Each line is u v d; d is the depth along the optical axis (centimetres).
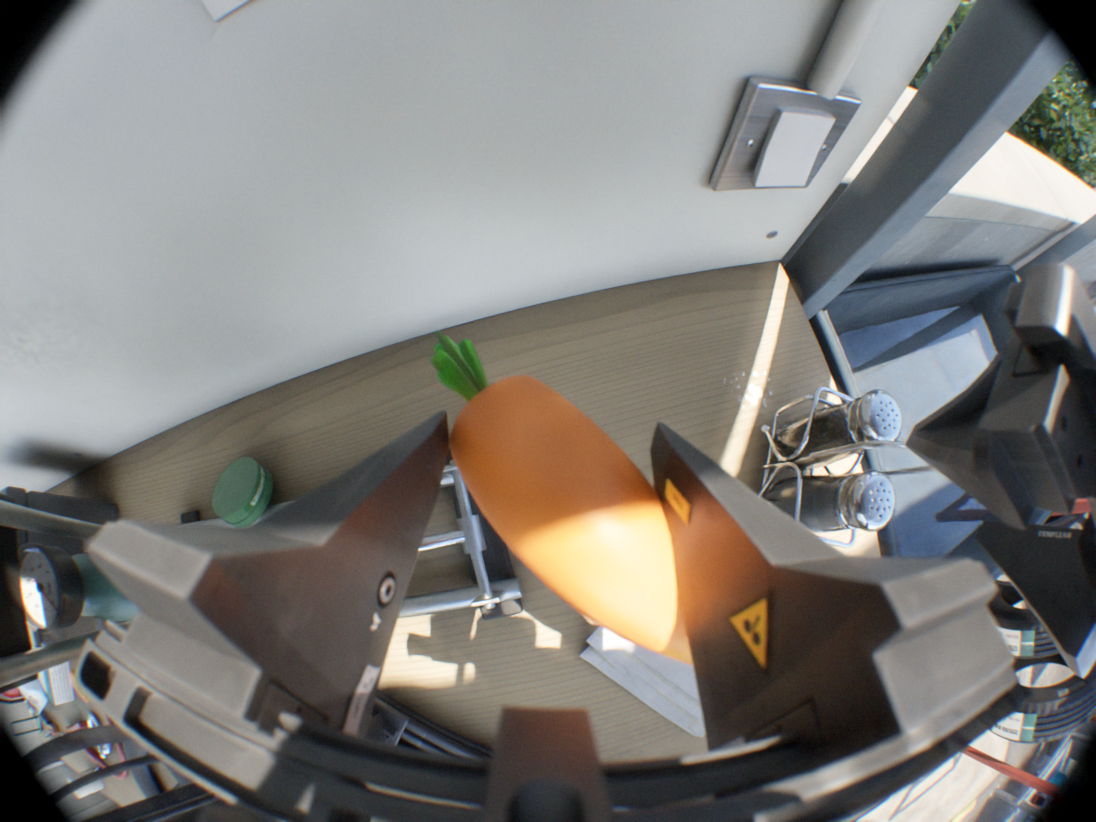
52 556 7.9
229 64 7.1
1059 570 5.1
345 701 5.3
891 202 19.1
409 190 17.1
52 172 5.0
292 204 15.0
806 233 33.8
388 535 7.2
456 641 26.4
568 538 8.6
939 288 47.1
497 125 14.7
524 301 31.4
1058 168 33.0
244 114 9.4
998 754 62.7
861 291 43.3
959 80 8.7
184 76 6.4
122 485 30.2
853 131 16.3
